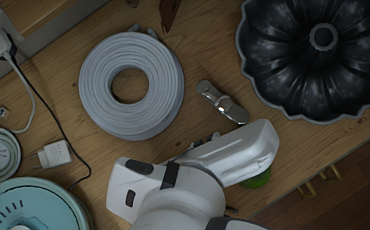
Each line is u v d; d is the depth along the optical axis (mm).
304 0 983
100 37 1027
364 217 1777
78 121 1035
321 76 978
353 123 994
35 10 590
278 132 1005
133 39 964
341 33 976
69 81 1034
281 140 1005
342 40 976
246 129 698
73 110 1035
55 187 922
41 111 1041
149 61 965
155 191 619
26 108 1043
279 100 986
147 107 967
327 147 999
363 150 1771
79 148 1037
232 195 1016
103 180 1035
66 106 1036
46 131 1041
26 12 591
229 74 1009
